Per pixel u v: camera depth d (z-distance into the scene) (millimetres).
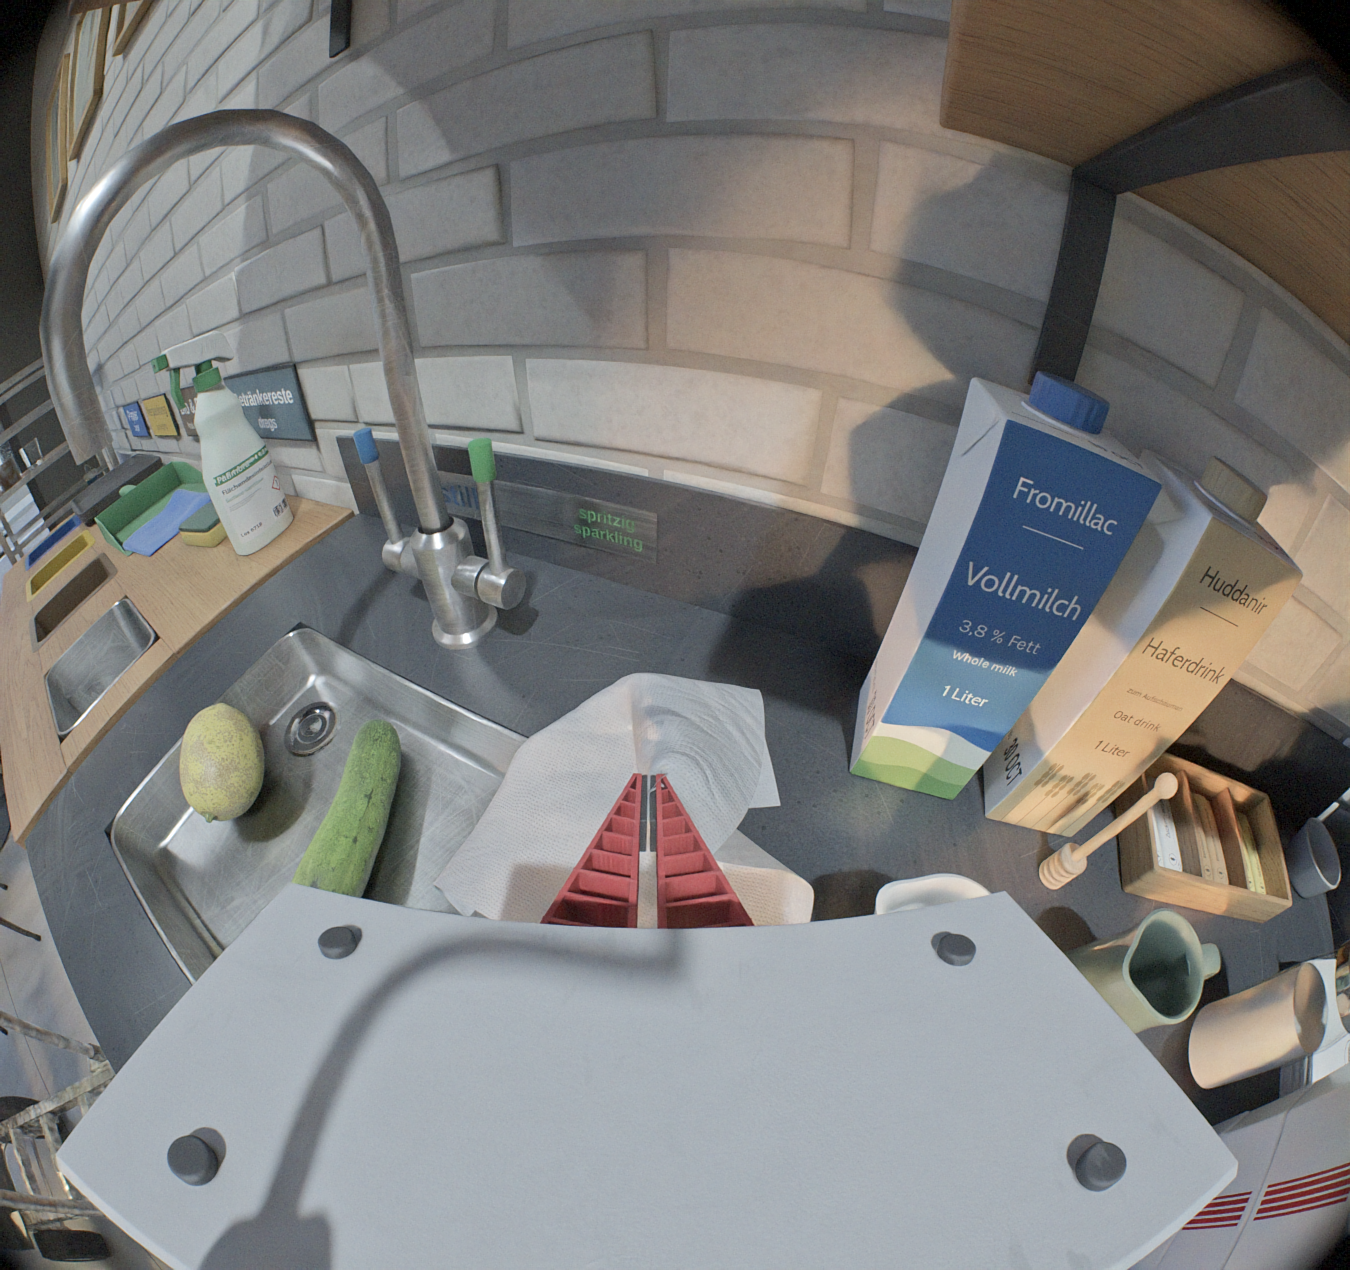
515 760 292
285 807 306
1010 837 252
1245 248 68
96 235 54
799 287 221
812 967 60
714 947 65
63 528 651
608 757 293
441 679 337
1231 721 223
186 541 484
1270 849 182
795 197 186
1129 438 184
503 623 379
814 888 239
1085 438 136
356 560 444
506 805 277
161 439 710
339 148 121
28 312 573
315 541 487
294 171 237
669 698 255
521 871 242
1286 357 93
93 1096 296
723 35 125
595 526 383
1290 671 179
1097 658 184
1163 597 139
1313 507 123
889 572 305
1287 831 207
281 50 130
